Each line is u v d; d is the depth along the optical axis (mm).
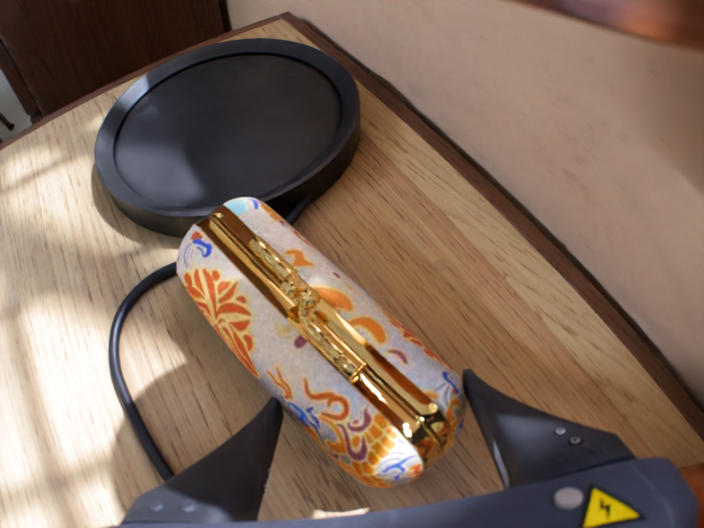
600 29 174
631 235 217
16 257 260
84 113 336
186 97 312
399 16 295
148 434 199
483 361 222
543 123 237
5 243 266
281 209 261
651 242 207
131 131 295
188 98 311
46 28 460
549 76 216
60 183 294
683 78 150
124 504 184
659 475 82
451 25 258
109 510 181
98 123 327
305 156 275
